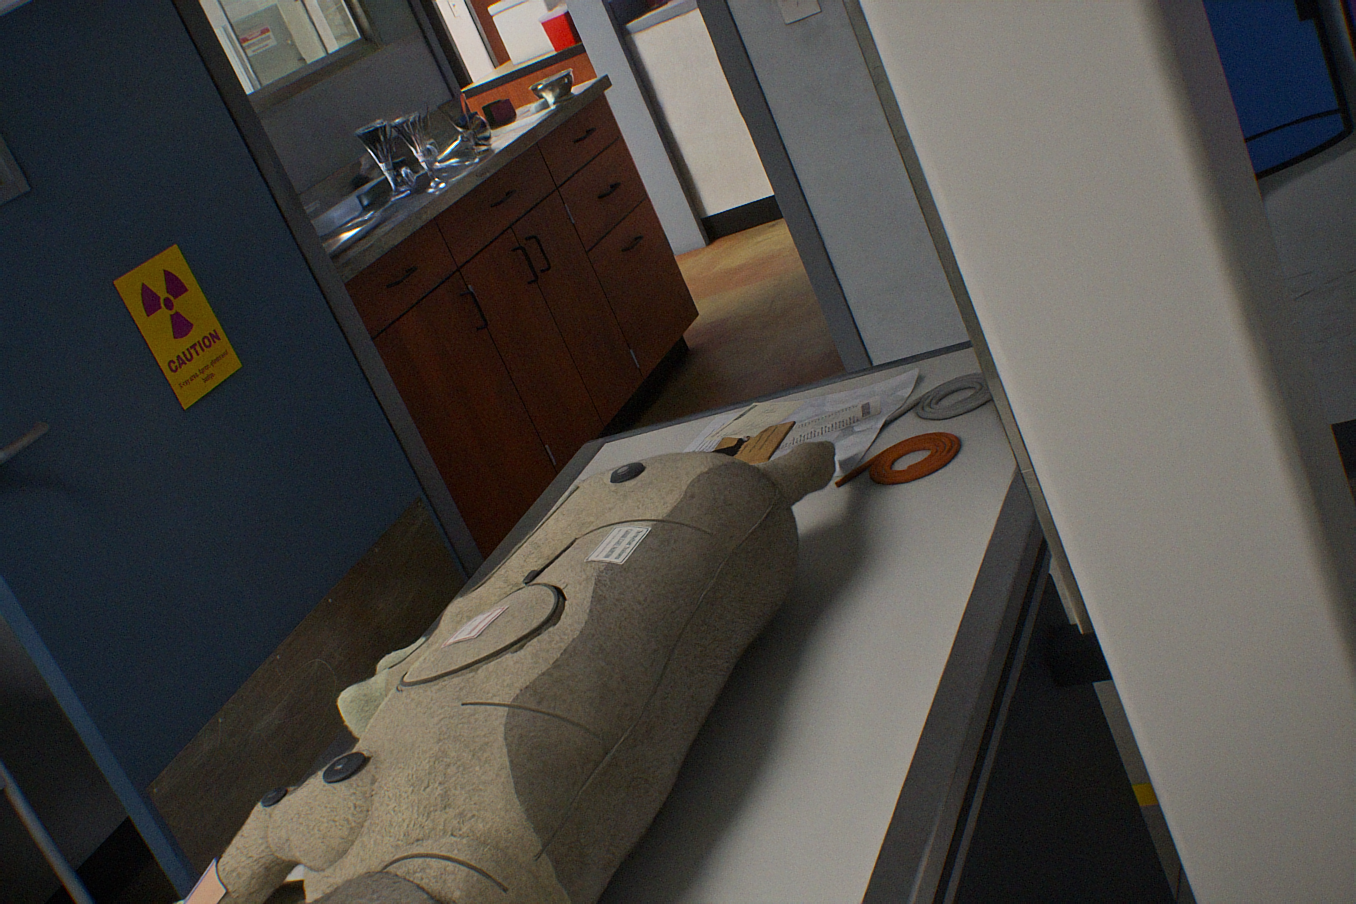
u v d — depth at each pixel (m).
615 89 6.296
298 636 3.093
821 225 2.979
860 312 3.033
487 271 4.171
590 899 1.035
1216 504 0.891
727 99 6.220
